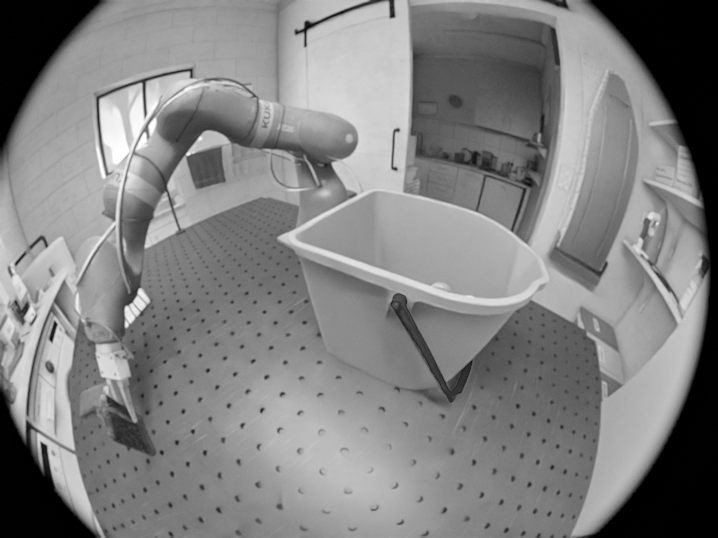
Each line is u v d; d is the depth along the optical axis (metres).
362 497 0.187
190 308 0.499
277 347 0.422
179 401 0.285
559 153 0.501
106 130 0.578
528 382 0.304
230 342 0.423
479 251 0.373
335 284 0.263
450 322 0.201
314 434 0.278
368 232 0.468
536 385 0.291
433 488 0.185
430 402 0.317
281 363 0.391
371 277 0.210
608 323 0.502
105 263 0.206
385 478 0.212
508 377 0.327
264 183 1.876
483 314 0.172
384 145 1.103
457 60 1.710
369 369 0.358
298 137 0.456
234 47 0.891
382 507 0.170
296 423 0.293
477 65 1.577
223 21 0.631
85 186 0.580
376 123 1.056
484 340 0.229
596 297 0.561
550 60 0.511
